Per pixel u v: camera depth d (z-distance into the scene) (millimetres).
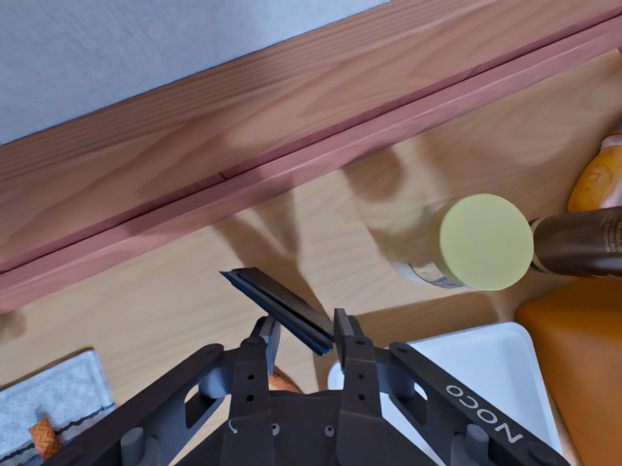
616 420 154
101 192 99
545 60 183
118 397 187
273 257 205
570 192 225
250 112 92
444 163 223
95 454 56
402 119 172
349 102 118
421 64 114
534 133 231
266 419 58
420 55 107
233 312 198
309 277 205
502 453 58
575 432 189
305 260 206
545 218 190
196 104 82
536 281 214
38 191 83
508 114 232
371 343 104
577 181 218
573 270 168
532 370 181
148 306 196
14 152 77
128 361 190
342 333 115
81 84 72
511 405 195
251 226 207
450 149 225
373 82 111
